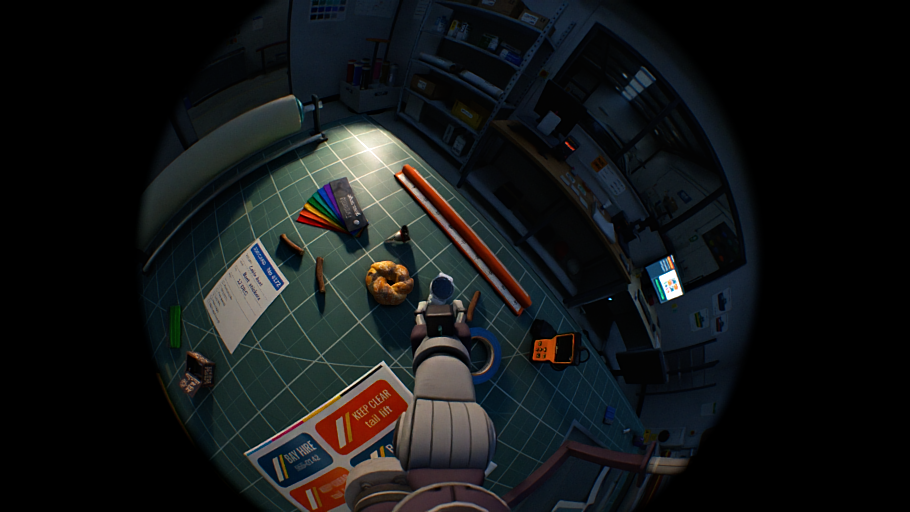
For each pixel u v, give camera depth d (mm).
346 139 476
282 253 293
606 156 1168
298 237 319
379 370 286
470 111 1480
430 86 1489
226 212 249
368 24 1077
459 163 2081
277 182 338
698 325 906
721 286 579
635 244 1376
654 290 1259
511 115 1538
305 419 191
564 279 1697
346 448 194
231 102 1139
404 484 159
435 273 406
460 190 1873
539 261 1884
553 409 358
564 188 1147
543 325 425
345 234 364
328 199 367
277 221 309
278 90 1634
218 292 194
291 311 263
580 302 1653
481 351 369
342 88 1632
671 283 1065
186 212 172
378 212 415
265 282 257
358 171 442
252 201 292
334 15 693
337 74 1540
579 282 1789
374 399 259
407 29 1281
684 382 1082
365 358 286
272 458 113
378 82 1738
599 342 1793
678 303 1132
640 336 1335
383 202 431
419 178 465
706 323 793
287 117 275
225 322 184
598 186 1401
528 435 309
